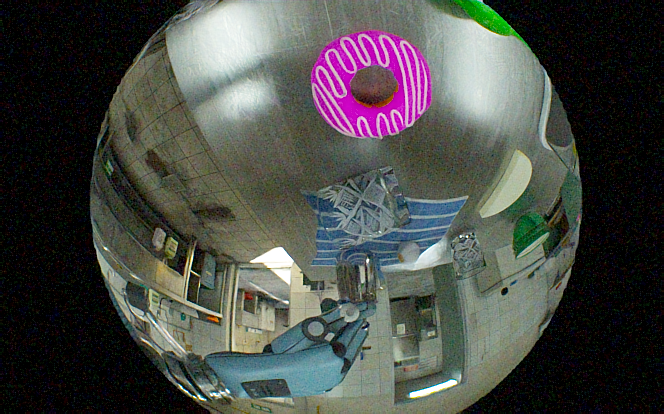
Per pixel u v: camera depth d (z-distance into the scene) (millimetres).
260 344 4625
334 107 159
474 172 268
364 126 172
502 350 1290
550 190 309
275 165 252
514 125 192
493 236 462
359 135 184
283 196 298
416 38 133
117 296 768
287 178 270
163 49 524
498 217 381
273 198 301
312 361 133
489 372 1133
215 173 1361
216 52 131
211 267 2467
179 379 60
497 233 451
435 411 1006
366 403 1397
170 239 1775
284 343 142
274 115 198
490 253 1734
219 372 100
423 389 2601
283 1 103
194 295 1923
